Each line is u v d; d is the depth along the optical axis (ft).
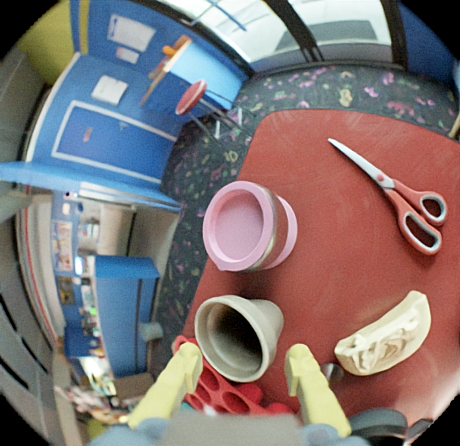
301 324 0.600
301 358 0.277
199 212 5.404
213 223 0.797
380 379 0.244
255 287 0.808
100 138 5.425
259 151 0.909
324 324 0.529
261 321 0.445
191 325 1.149
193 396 0.849
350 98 2.195
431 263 0.250
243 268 0.595
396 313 0.295
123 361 6.702
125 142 6.436
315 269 0.613
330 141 0.593
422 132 0.252
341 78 2.250
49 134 3.276
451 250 0.176
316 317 0.562
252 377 0.380
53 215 7.831
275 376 0.602
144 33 2.181
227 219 0.747
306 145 0.699
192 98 2.717
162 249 7.175
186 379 0.233
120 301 5.739
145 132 6.919
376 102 1.751
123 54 3.178
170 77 3.550
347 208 0.547
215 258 0.708
